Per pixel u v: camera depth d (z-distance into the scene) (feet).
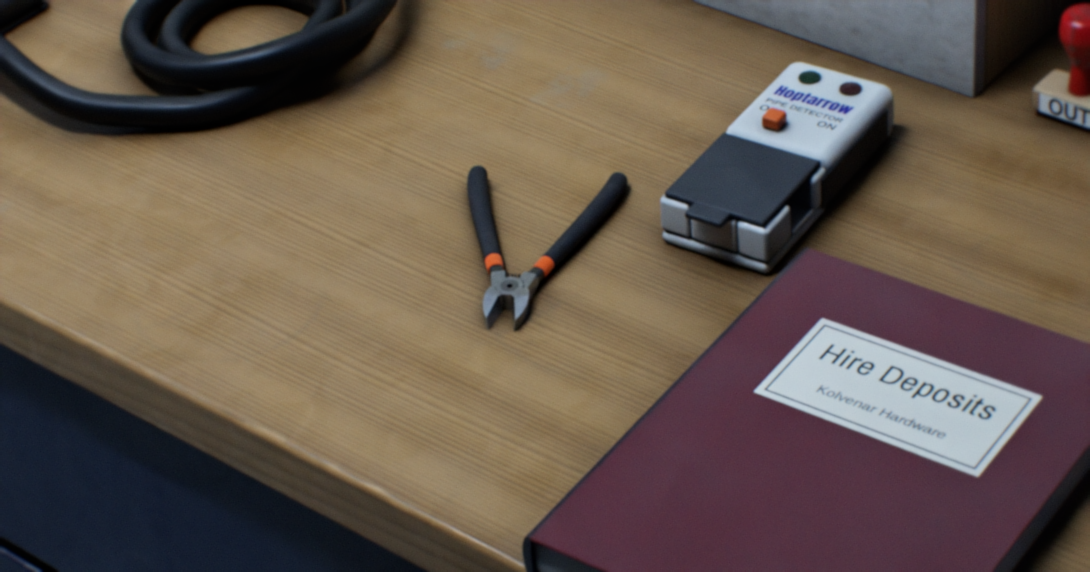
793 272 4.787
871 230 5.008
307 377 4.773
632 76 5.515
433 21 5.758
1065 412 4.415
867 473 4.327
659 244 5.023
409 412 4.670
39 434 5.241
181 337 4.899
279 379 4.775
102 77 5.670
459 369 4.758
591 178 5.221
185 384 4.784
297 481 4.647
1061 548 4.265
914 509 4.248
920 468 4.327
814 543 4.201
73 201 5.292
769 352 4.604
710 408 4.492
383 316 4.904
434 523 4.434
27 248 5.171
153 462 5.004
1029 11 5.433
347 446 4.607
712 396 4.518
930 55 5.372
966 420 4.415
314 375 4.776
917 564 4.145
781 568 4.160
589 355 4.763
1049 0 5.490
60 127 5.520
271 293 4.990
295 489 4.663
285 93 5.563
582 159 5.278
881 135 5.187
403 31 5.733
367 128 5.430
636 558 4.203
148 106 5.444
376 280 4.998
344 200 5.224
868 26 5.446
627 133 5.342
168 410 4.826
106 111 5.445
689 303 4.866
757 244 4.886
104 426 5.065
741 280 4.911
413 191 5.231
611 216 5.110
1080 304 4.776
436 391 4.712
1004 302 4.797
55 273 5.095
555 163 5.273
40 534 5.415
